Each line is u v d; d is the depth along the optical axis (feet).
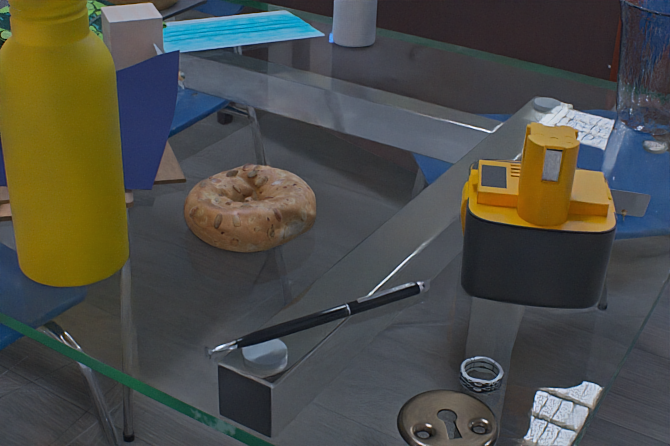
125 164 2.316
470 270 1.866
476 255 1.841
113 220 1.871
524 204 1.791
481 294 1.876
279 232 2.015
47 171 1.748
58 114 1.699
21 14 1.657
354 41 3.180
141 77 2.733
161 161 2.350
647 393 5.422
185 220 2.074
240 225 1.979
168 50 3.067
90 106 1.726
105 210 1.841
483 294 1.875
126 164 2.316
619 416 5.239
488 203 1.850
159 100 2.636
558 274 1.819
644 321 1.854
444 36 6.319
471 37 6.153
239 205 2.027
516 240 1.797
